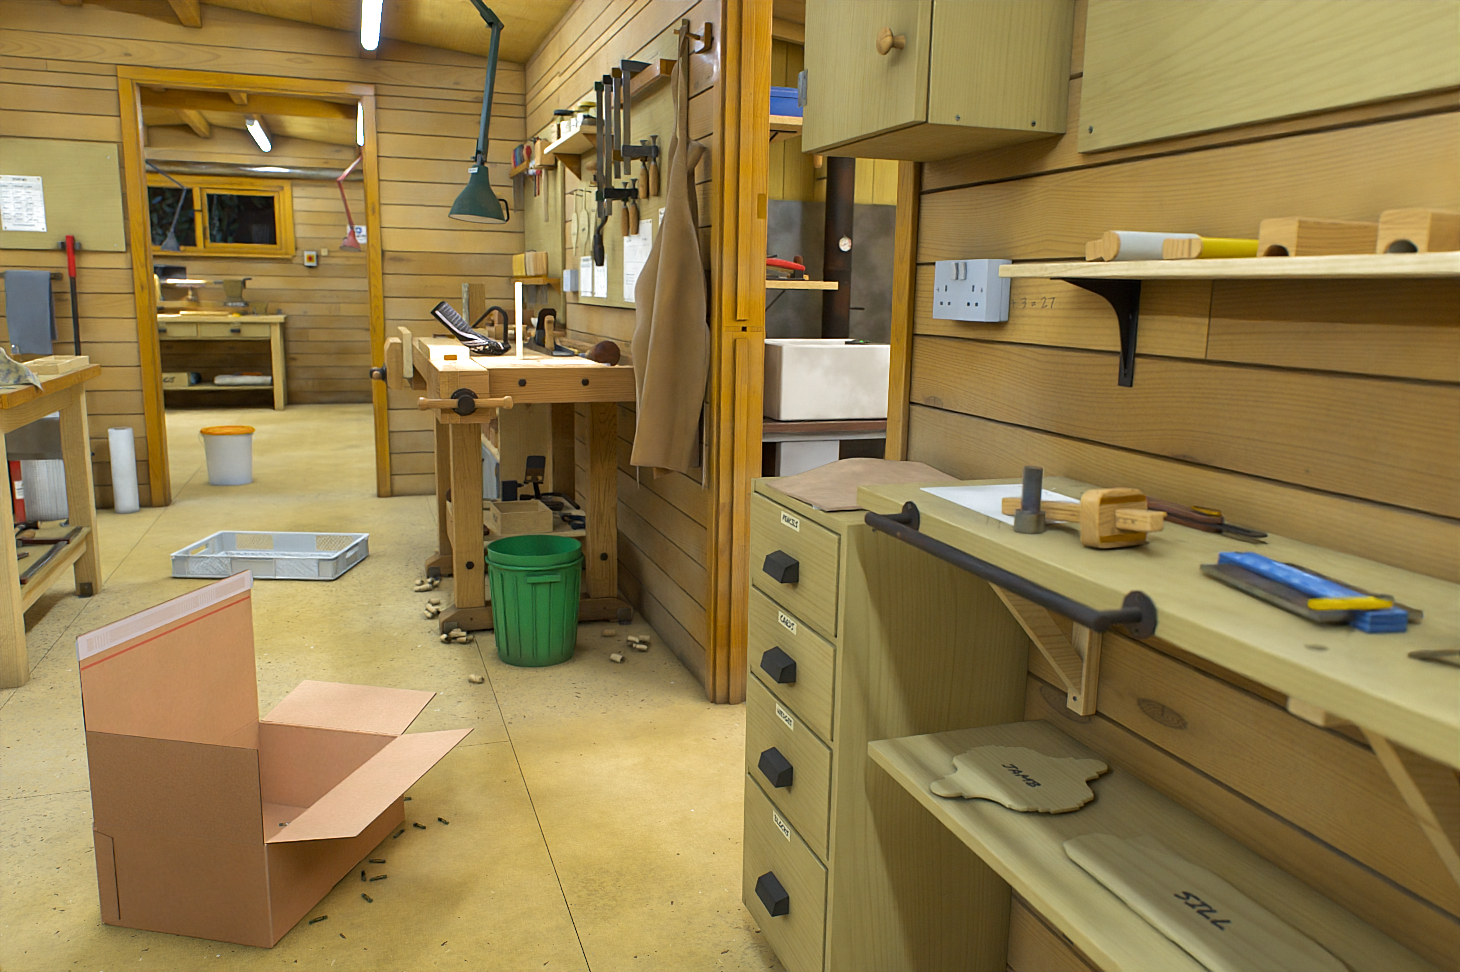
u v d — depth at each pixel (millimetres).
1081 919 1012
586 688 2993
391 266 5440
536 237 5259
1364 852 1016
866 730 1454
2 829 2173
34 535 3543
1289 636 765
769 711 1676
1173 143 1212
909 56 1324
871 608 1423
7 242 4874
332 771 2249
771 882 1671
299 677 3037
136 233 5037
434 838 2168
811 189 4989
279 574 4092
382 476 5592
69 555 3548
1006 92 1354
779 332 5028
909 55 1324
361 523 4996
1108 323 1329
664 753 2584
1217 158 1151
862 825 1479
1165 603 842
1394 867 987
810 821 1537
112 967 1744
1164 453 1246
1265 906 1039
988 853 1137
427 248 5480
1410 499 956
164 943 1809
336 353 9821
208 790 1767
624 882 2020
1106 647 1359
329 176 9430
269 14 5039
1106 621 829
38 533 3626
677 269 2784
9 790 2338
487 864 2074
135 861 1822
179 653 2011
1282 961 940
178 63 4984
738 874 2055
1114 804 1242
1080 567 949
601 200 3448
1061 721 1454
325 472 6318
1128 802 1248
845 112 1500
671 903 1954
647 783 2426
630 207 3370
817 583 1477
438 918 1895
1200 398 1189
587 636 3438
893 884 1514
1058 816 1211
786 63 4848
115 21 4876
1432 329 930
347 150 9552
